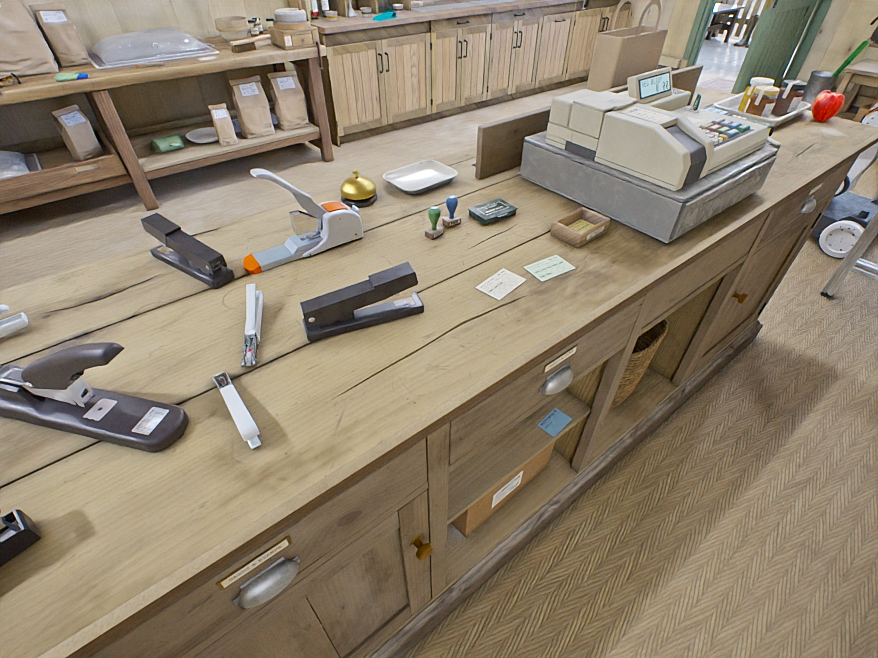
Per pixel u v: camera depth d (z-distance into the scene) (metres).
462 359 0.705
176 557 0.487
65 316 0.777
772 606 1.282
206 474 0.559
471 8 3.894
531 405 0.886
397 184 1.110
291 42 2.974
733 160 0.997
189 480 0.553
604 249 0.938
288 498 0.536
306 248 0.906
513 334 0.747
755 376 1.922
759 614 1.267
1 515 0.520
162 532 0.506
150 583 0.468
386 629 1.072
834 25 3.946
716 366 1.841
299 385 0.665
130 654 0.524
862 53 3.885
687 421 1.750
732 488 1.546
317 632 0.851
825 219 2.610
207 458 0.575
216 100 3.546
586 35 4.868
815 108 1.508
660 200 0.910
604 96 1.003
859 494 1.531
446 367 0.692
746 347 2.052
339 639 0.940
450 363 0.698
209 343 0.729
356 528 0.705
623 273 0.875
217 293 0.825
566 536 1.425
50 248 2.644
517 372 0.699
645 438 1.693
